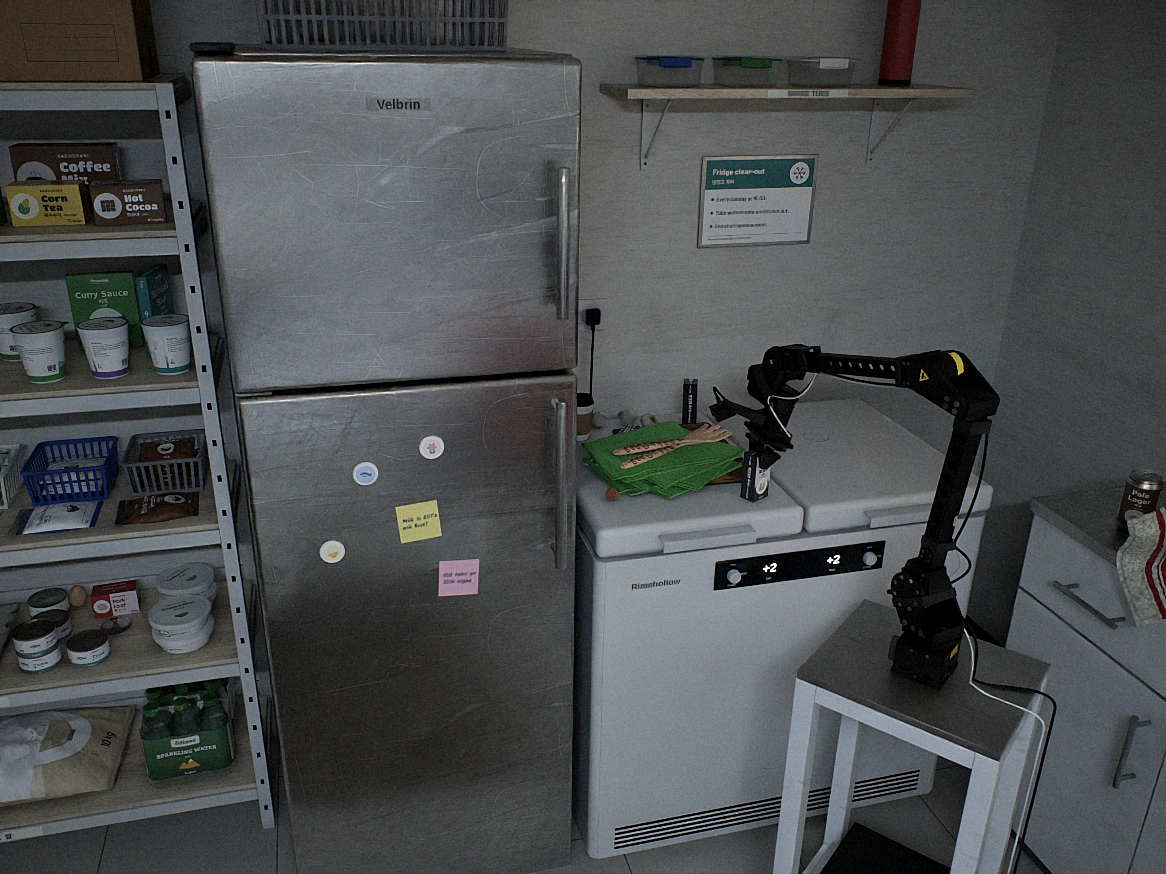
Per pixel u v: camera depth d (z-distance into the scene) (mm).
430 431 1764
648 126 2379
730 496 2103
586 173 2388
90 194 1989
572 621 2004
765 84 2383
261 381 1651
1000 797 1904
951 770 2632
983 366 2916
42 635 2129
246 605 2414
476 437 1792
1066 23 2544
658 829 2306
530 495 1866
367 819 2057
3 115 2027
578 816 2359
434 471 1795
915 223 2675
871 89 2263
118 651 2230
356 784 2015
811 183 2544
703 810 2321
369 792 2032
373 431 1736
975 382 1618
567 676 2051
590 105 2329
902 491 2138
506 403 1782
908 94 2291
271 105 1495
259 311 1606
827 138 2515
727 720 2233
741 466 2240
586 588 2078
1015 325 2831
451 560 1875
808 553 2107
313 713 1924
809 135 2500
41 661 2143
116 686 2158
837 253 2648
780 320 2680
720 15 2328
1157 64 2286
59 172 1961
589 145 2364
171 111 1760
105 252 1821
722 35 2347
